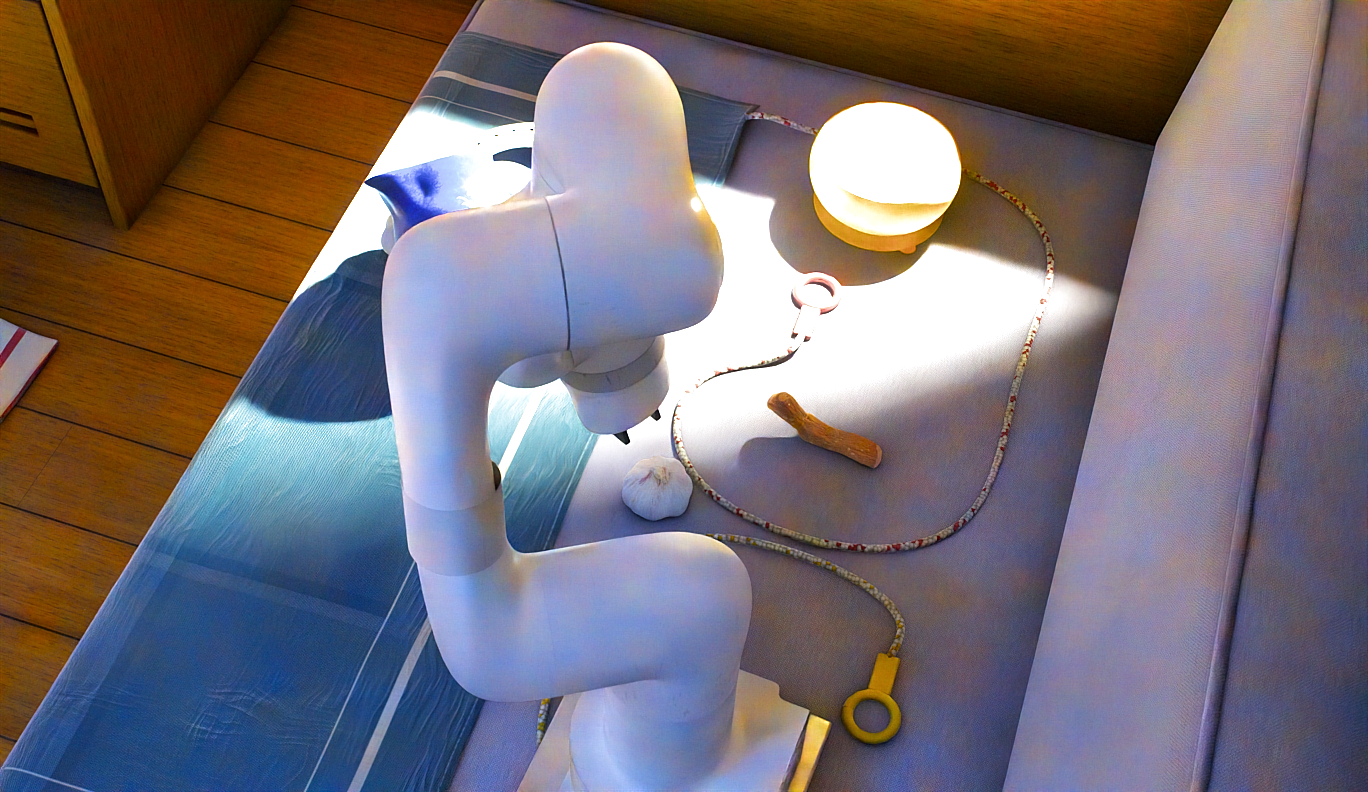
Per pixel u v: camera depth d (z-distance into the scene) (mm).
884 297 1467
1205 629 839
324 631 1256
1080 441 1385
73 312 2018
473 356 875
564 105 915
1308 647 817
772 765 1113
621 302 880
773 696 1143
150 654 1240
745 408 1390
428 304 863
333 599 1272
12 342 1975
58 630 1770
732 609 963
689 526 1323
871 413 1392
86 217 2107
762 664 1255
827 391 1403
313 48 2301
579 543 1310
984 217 1528
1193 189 1249
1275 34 1169
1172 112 1515
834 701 1239
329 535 1305
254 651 1244
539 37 1646
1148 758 840
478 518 905
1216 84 1312
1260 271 987
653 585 950
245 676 1232
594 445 1363
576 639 940
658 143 900
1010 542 1325
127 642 1244
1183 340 1100
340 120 2223
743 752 1118
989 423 1391
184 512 1310
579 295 873
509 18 1660
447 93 1592
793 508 1336
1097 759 940
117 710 1213
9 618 1776
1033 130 1596
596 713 1130
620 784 1100
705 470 1354
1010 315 1461
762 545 1310
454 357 870
